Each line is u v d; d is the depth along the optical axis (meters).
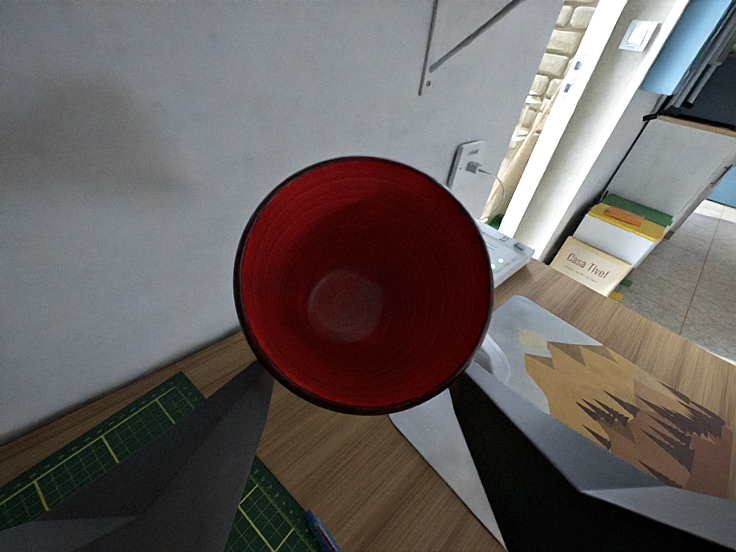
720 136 1.445
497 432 0.076
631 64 1.124
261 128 0.301
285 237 0.106
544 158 1.414
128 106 0.227
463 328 0.092
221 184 0.304
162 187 0.271
